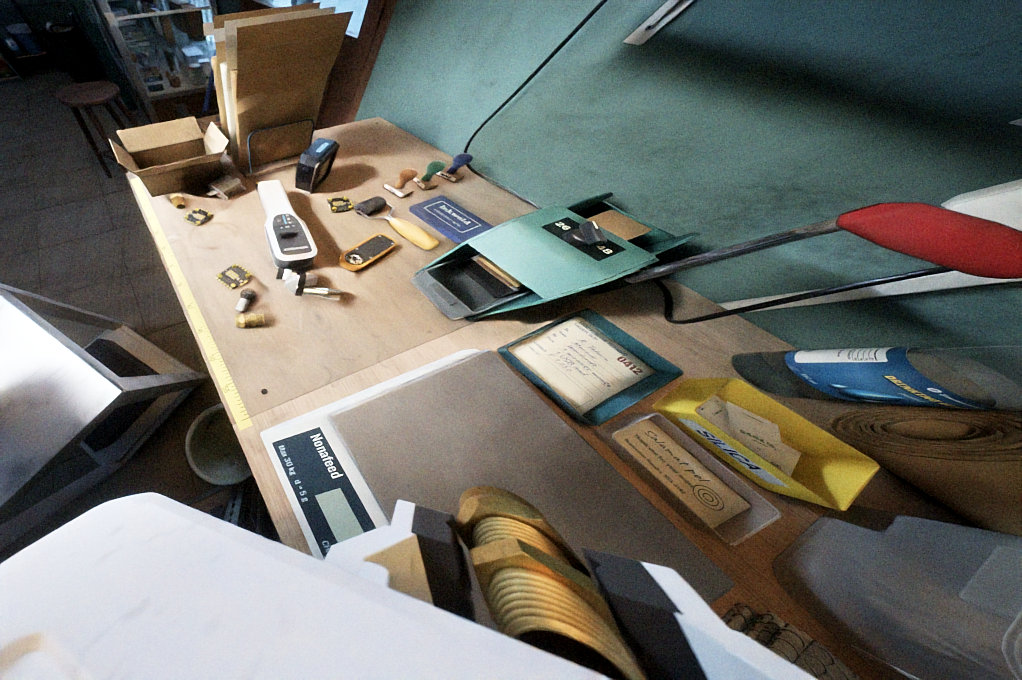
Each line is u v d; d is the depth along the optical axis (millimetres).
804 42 263
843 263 297
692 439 289
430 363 333
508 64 460
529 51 431
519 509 74
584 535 217
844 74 255
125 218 1563
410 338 364
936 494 240
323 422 278
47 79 2905
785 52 272
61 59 2575
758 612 220
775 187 310
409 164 600
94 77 2773
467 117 556
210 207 534
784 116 287
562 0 378
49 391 396
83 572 56
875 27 237
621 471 275
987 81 215
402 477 242
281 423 302
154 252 1402
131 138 538
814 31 257
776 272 335
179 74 1556
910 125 242
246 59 362
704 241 371
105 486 839
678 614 51
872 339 303
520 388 282
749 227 336
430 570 69
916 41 227
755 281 351
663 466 268
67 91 1264
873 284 228
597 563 62
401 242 466
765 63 283
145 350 957
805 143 284
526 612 53
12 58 2927
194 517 72
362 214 489
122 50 1259
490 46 470
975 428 237
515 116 486
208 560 58
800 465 270
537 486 235
